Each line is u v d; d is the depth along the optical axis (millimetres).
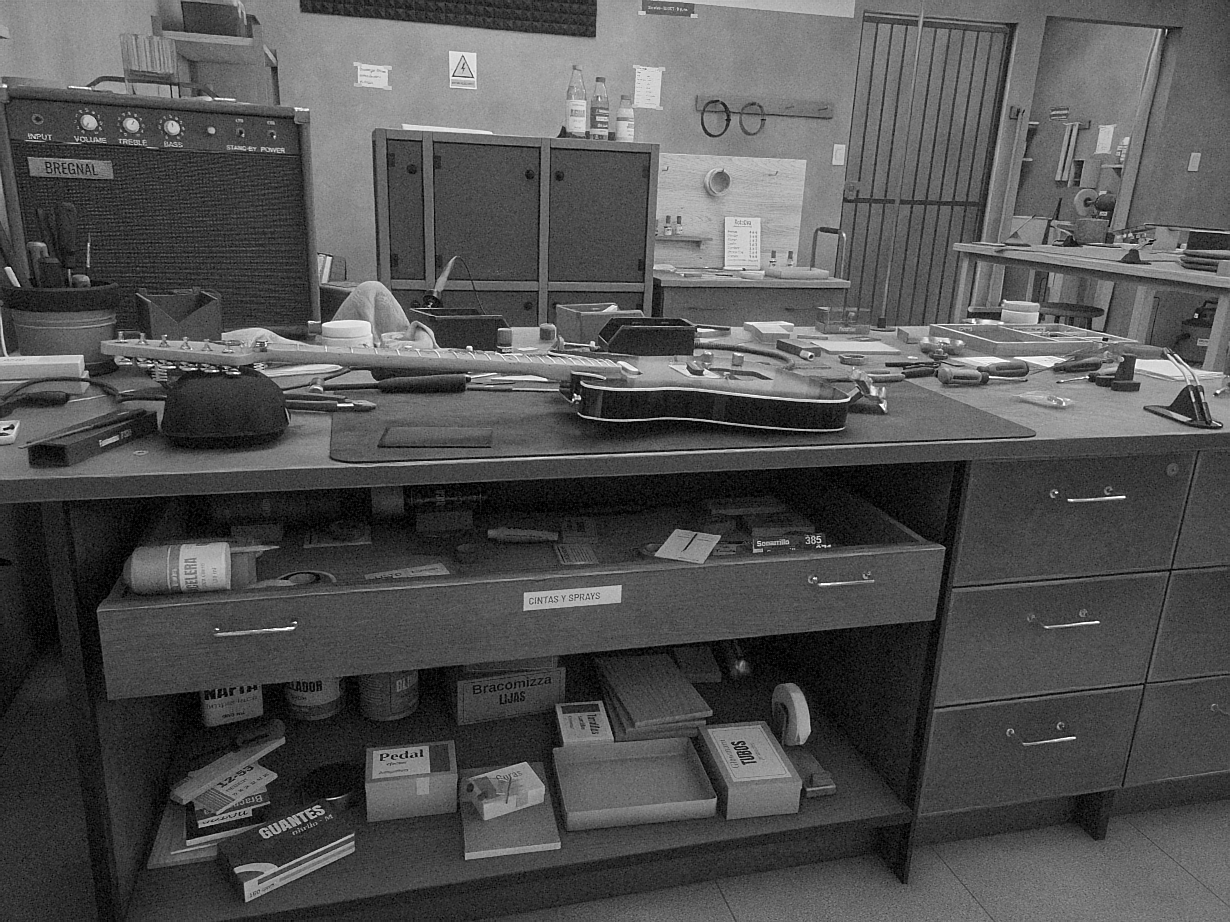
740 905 1502
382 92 4914
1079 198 7359
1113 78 7530
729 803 1472
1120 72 7462
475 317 1764
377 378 1521
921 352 2032
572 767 1588
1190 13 6012
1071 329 2274
